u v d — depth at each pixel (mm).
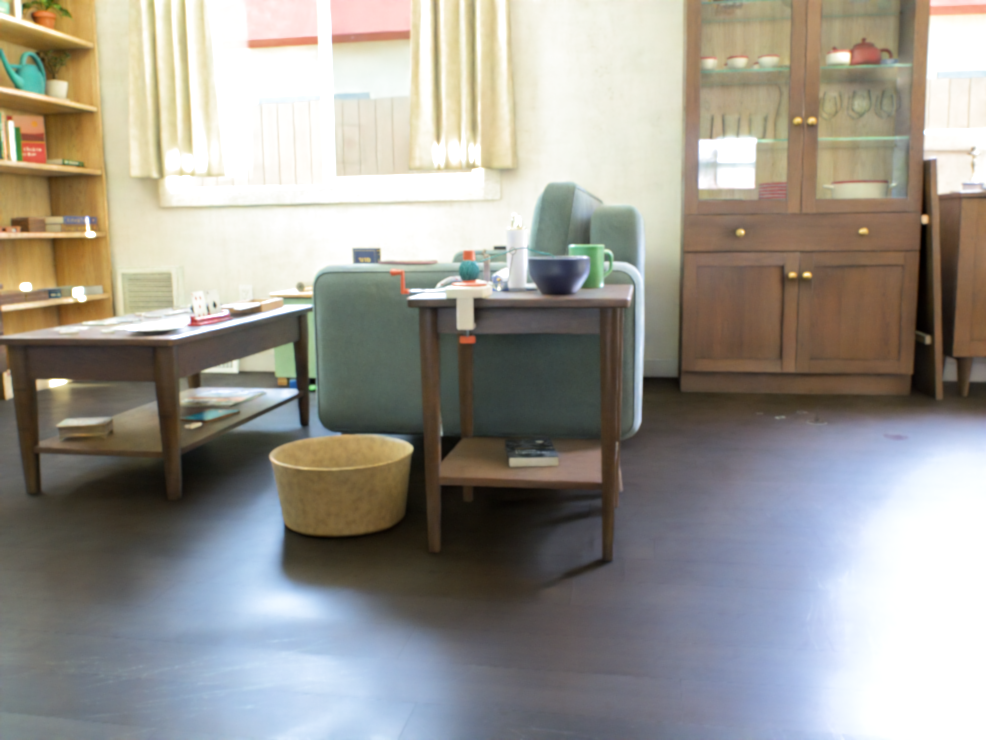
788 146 3577
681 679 1367
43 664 1435
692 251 3698
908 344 3603
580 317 1800
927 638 1486
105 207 4516
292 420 3325
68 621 1598
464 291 1789
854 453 2724
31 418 2374
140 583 1773
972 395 3630
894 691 1317
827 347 3667
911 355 3607
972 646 1453
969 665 1389
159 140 4411
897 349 3620
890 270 3581
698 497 2301
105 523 2149
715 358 3746
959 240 3469
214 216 4473
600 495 2332
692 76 3598
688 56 3589
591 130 4096
